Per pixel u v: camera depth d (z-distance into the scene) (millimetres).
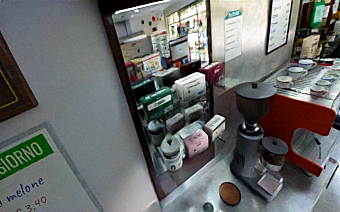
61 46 439
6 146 420
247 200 820
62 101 485
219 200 869
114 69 542
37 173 488
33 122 458
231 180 954
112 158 651
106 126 592
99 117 567
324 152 783
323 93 733
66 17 424
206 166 1035
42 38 409
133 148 692
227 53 792
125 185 735
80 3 431
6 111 388
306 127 733
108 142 618
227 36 754
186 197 946
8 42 371
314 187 755
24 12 371
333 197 1315
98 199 678
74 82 487
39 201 519
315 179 786
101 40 491
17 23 370
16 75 379
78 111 521
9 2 349
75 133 538
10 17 358
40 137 462
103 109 565
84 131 553
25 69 409
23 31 382
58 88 468
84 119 540
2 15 349
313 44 1114
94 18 462
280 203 752
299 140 908
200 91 568
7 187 450
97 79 522
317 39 1117
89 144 578
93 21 463
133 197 789
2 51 349
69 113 507
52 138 484
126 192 753
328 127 637
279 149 674
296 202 729
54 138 487
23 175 467
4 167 430
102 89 541
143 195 824
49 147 485
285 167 909
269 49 997
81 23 448
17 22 369
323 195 1362
